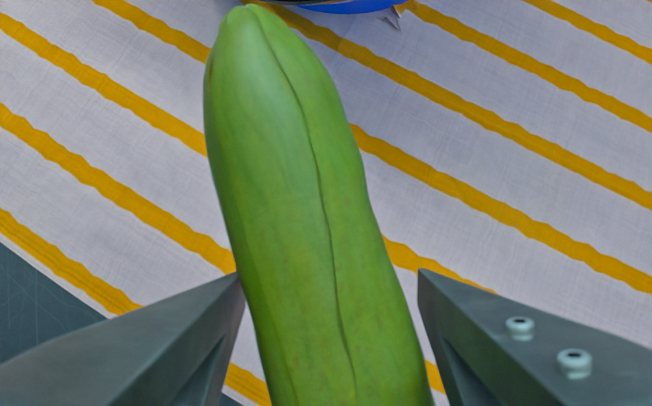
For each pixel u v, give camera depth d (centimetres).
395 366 10.3
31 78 35.7
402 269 31.5
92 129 34.4
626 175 34.5
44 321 29.2
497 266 31.8
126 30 37.6
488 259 31.9
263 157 11.1
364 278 10.8
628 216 33.3
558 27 39.3
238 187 11.3
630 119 36.3
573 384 6.3
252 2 39.1
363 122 35.5
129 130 34.5
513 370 7.3
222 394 28.1
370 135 35.1
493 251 32.2
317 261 10.6
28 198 32.2
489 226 32.8
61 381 6.6
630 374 6.3
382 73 37.1
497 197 33.7
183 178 33.3
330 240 10.8
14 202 32.0
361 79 36.8
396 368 10.3
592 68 38.0
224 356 11.0
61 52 36.6
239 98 11.5
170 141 34.3
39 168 33.0
